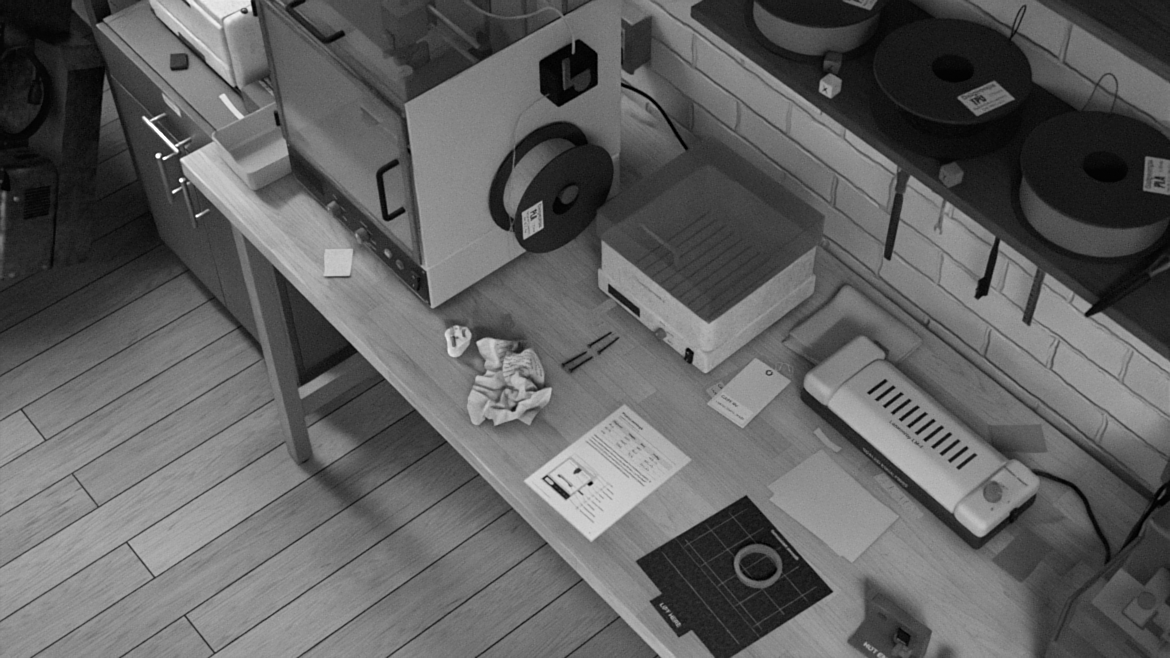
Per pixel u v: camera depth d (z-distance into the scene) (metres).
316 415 3.691
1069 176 2.004
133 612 3.374
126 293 3.927
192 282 3.948
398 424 3.673
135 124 3.594
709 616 2.325
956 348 2.660
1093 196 1.982
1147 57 1.718
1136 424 2.410
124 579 3.424
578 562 2.390
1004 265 2.459
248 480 3.580
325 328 3.572
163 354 3.807
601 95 2.635
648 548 2.399
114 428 3.673
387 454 3.621
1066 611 2.123
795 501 2.444
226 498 3.551
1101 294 1.970
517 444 2.519
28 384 3.755
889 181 2.572
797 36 2.226
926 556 2.385
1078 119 2.068
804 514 2.429
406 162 2.428
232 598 3.393
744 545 2.399
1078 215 1.962
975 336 2.604
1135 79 2.073
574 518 2.432
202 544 3.477
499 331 2.663
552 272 2.743
